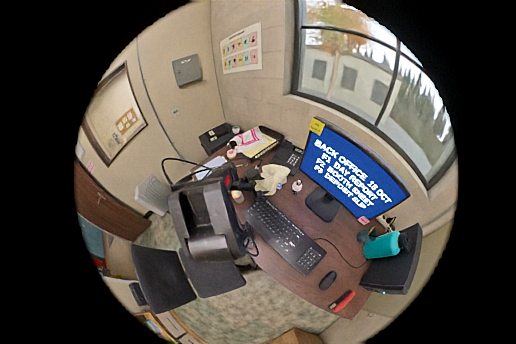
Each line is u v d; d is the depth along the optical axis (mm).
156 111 621
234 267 565
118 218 456
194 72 616
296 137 754
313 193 566
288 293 692
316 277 324
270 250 418
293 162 663
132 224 700
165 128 828
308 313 481
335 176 384
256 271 862
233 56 523
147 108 510
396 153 292
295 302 610
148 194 798
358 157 264
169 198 110
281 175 588
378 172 222
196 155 1400
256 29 239
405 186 147
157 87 456
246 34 296
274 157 699
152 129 696
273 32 235
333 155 343
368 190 279
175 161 1171
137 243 747
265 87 623
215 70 780
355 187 325
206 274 500
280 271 359
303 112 578
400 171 276
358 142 244
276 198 569
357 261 327
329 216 485
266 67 486
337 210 500
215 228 114
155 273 232
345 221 472
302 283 315
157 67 286
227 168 307
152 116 614
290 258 383
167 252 451
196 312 400
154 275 214
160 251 394
